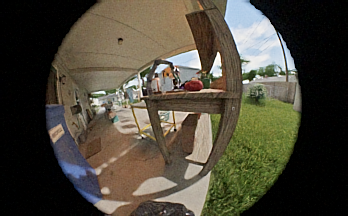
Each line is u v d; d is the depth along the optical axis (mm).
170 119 1821
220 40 116
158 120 421
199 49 420
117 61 1506
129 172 394
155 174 432
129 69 2477
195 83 243
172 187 292
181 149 557
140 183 300
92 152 413
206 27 167
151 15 393
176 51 1739
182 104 320
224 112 192
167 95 271
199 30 202
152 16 419
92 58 654
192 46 1446
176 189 270
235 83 145
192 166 501
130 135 1141
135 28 587
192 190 240
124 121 1881
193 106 294
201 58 604
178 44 1439
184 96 247
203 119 1101
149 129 1383
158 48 1547
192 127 403
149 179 364
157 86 408
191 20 138
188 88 268
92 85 2172
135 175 378
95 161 311
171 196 203
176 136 773
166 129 1344
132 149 774
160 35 986
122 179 279
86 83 1512
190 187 273
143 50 1470
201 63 764
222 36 105
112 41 627
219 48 141
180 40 1247
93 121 1827
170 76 1866
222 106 218
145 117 2143
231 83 153
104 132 1119
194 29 200
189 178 368
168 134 1167
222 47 125
